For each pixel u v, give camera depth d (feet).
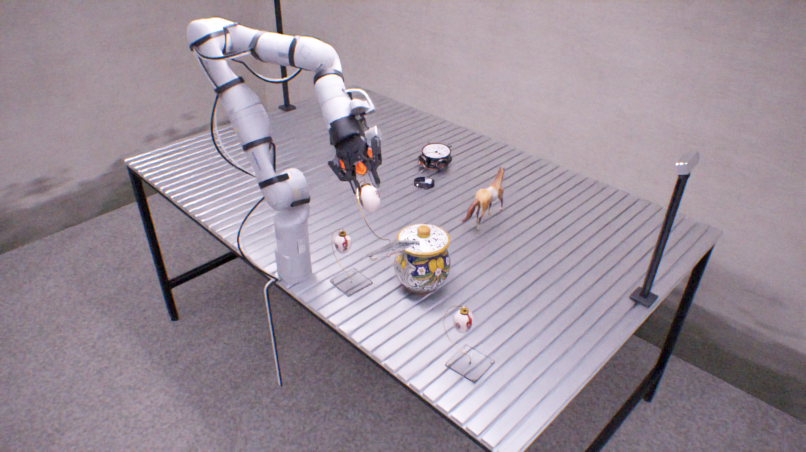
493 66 8.694
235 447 7.102
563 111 8.199
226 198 6.590
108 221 11.211
